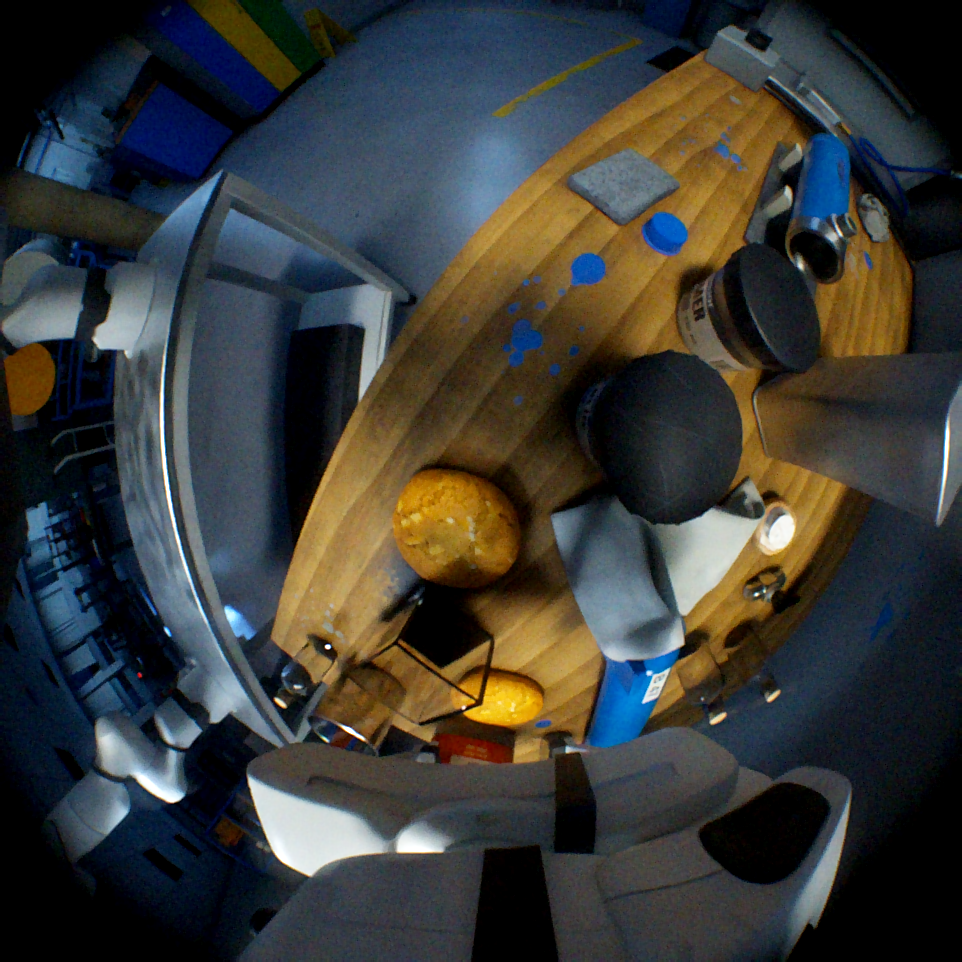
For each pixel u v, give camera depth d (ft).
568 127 2.320
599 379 0.611
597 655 0.792
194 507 1.037
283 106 2.238
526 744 0.955
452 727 0.891
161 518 0.920
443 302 0.647
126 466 0.963
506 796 0.219
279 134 2.629
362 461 0.762
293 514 3.133
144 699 6.941
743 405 0.578
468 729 0.885
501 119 2.424
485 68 1.863
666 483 0.375
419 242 3.230
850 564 0.515
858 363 0.240
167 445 0.835
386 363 0.698
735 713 0.680
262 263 3.547
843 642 0.373
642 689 0.578
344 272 3.446
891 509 0.348
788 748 0.299
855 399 0.206
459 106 2.373
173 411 0.847
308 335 2.651
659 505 0.383
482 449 0.710
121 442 0.941
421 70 1.947
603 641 0.621
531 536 0.738
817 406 0.318
